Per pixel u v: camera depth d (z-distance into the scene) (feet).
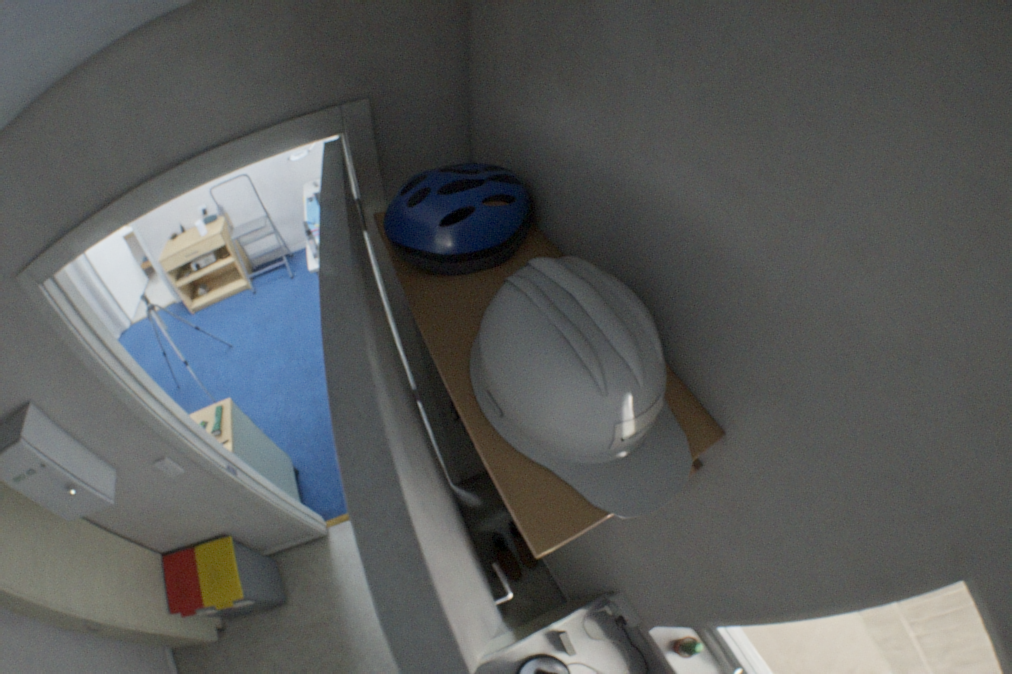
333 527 6.371
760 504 1.244
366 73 1.888
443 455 6.032
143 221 7.826
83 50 0.527
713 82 0.844
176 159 1.533
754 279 1.019
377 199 2.564
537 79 1.594
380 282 3.170
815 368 0.898
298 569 5.693
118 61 0.846
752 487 1.270
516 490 1.194
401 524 0.667
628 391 1.064
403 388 2.221
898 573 0.641
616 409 1.077
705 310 1.262
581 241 1.845
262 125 1.761
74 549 2.022
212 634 4.071
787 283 0.911
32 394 1.416
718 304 1.195
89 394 1.941
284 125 1.816
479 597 1.585
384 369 1.289
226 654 4.141
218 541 4.386
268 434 7.542
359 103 1.983
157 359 8.650
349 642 4.932
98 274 7.703
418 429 2.374
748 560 1.370
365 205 2.547
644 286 1.535
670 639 2.555
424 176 1.715
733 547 1.457
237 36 1.263
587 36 1.176
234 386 8.310
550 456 1.245
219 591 3.844
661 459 1.248
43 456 1.426
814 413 0.934
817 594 0.987
